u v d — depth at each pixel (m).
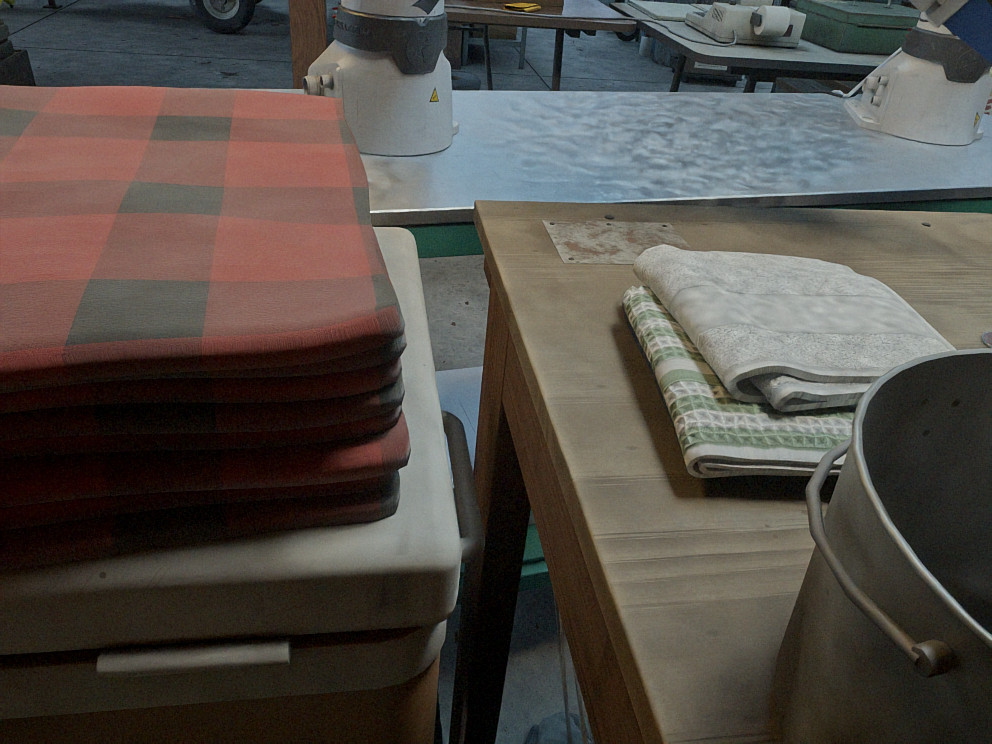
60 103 0.476
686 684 0.267
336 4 6.412
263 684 0.360
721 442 0.347
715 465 0.344
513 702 1.134
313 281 0.319
